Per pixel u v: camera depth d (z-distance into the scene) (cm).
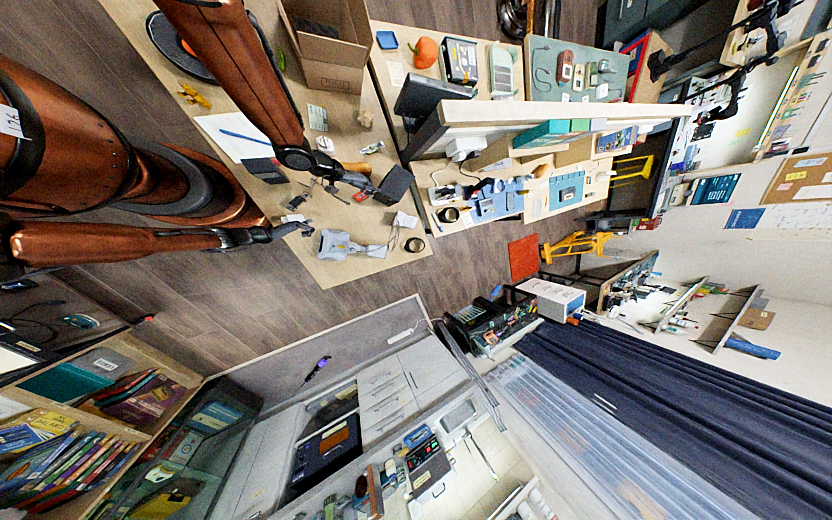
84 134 26.7
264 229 43.4
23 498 60.9
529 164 99.2
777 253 179.8
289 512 86.0
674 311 182.4
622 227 267.6
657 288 221.9
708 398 120.2
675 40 170.9
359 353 174.4
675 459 108.6
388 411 123.9
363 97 59.5
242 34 16.6
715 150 180.8
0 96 20.1
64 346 84.0
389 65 59.1
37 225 16.5
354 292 153.4
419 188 73.2
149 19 37.5
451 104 42.7
